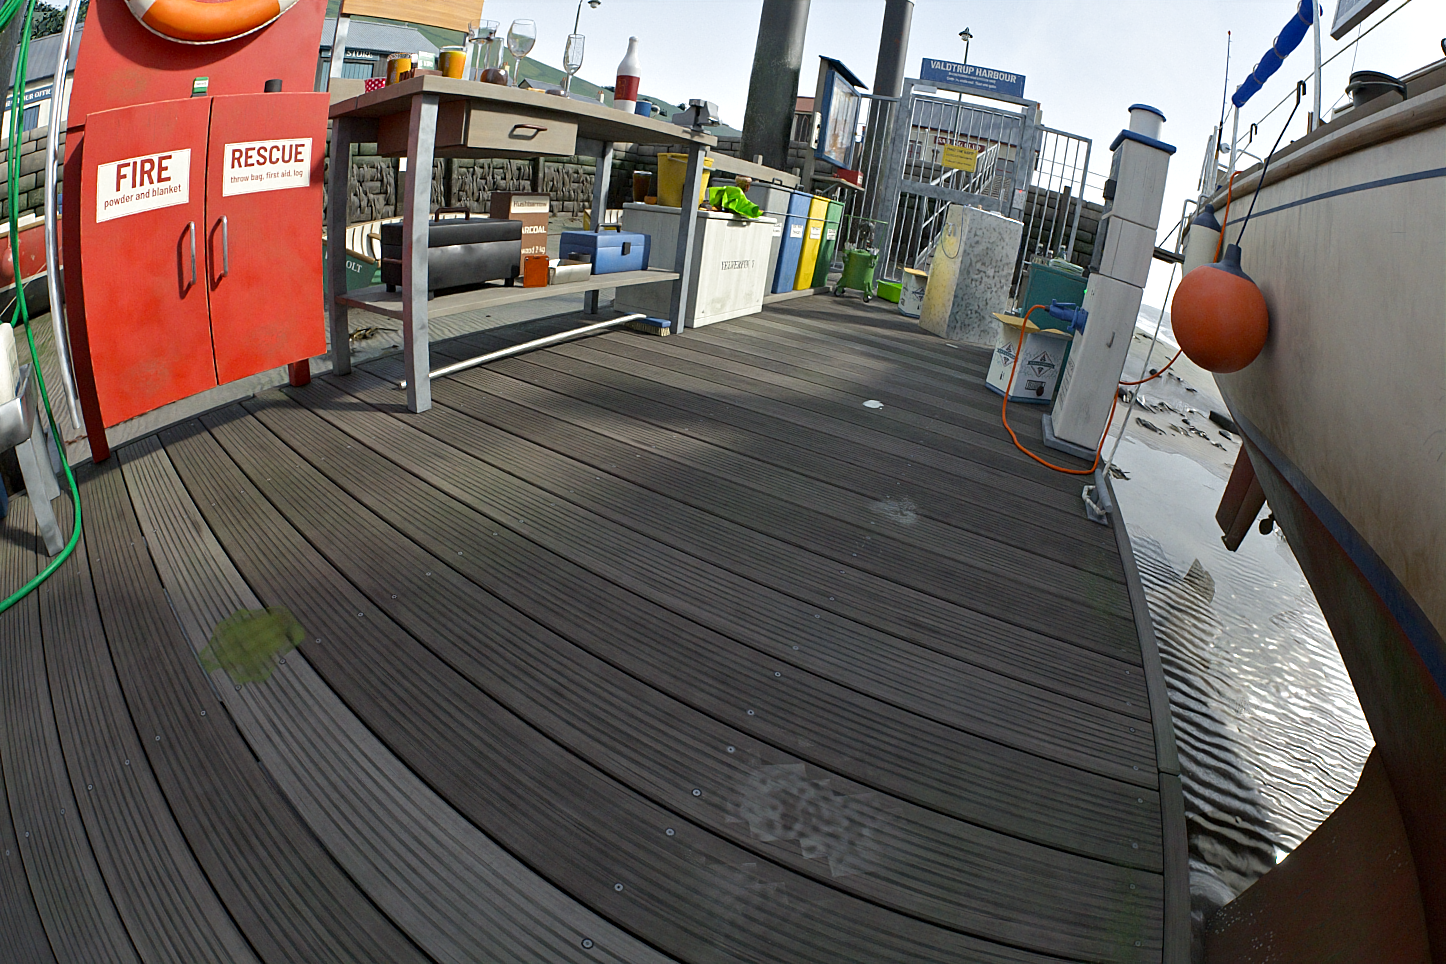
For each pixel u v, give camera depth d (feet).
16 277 1.425
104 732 1.158
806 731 2.258
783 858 1.704
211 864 1.025
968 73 14.168
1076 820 1.856
